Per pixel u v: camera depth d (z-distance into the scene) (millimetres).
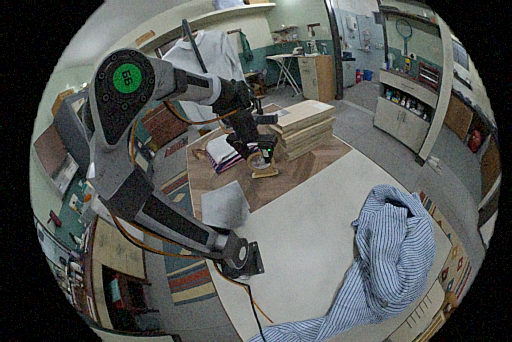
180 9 1203
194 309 724
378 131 1524
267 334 182
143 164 1871
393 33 607
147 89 78
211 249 185
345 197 379
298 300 237
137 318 438
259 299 256
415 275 96
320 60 1692
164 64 100
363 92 2370
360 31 2012
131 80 60
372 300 149
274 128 464
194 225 159
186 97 171
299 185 448
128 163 84
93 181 53
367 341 94
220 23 1863
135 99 69
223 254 182
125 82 56
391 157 1222
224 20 1840
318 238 328
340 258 278
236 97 264
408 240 156
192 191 543
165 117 2433
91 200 668
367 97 2193
